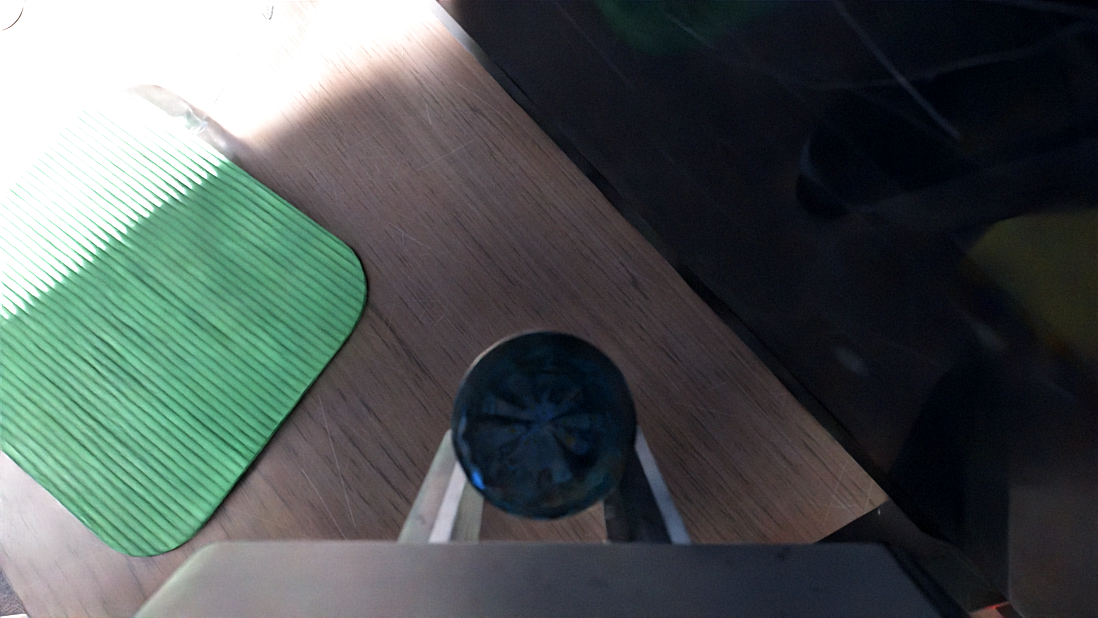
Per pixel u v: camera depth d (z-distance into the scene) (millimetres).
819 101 71
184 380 230
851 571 63
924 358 91
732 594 60
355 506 220
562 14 111
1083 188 52
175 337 234
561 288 233
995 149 56
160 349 233
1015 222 60
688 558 65
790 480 214
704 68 86
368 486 221
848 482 213
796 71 71
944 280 75
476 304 233
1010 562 117
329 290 235
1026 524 101
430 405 226
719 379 222
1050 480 86
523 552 66
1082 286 59
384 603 59
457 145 247
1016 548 111
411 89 253
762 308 131
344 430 226
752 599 59
